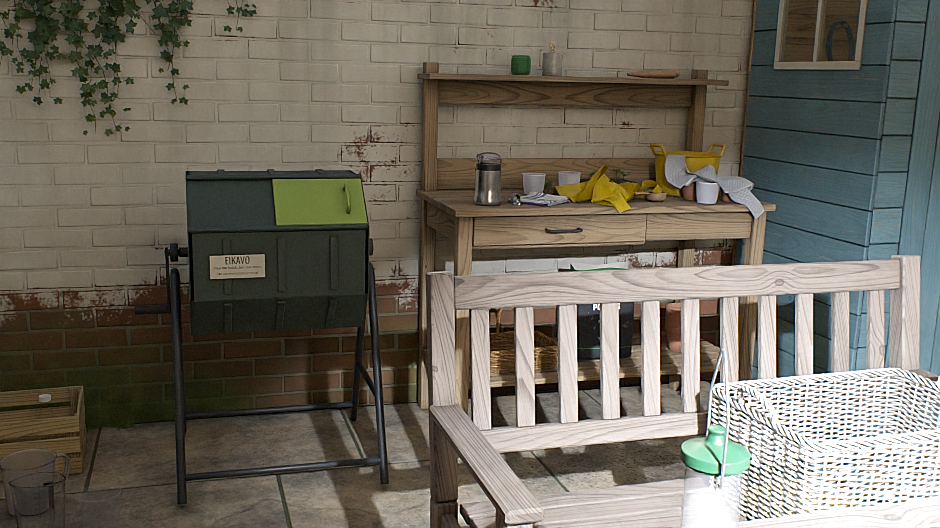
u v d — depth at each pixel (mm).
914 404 2129
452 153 3675
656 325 2095
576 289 2030
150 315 3484
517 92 3633
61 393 3323
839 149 3386
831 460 1713
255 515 2836
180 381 2918
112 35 3213
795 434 1757
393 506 2916
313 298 2910
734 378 2156
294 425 3560
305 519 2818
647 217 3339
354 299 2959
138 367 3510
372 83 3536
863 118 3261
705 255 4081
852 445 1726
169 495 2955
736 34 3906
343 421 3612
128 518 2799
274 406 3684
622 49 3784
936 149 3270
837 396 2134
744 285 2144
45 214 3312
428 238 3623
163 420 3573
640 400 3928
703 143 3970
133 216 3394
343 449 3346
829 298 3467
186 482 3060
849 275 2221
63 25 3165
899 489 1965
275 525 2776
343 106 3520
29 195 3285
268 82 3431
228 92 3398
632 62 3804
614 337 2068
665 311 4083
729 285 2133
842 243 3387
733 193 3417
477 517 1919
